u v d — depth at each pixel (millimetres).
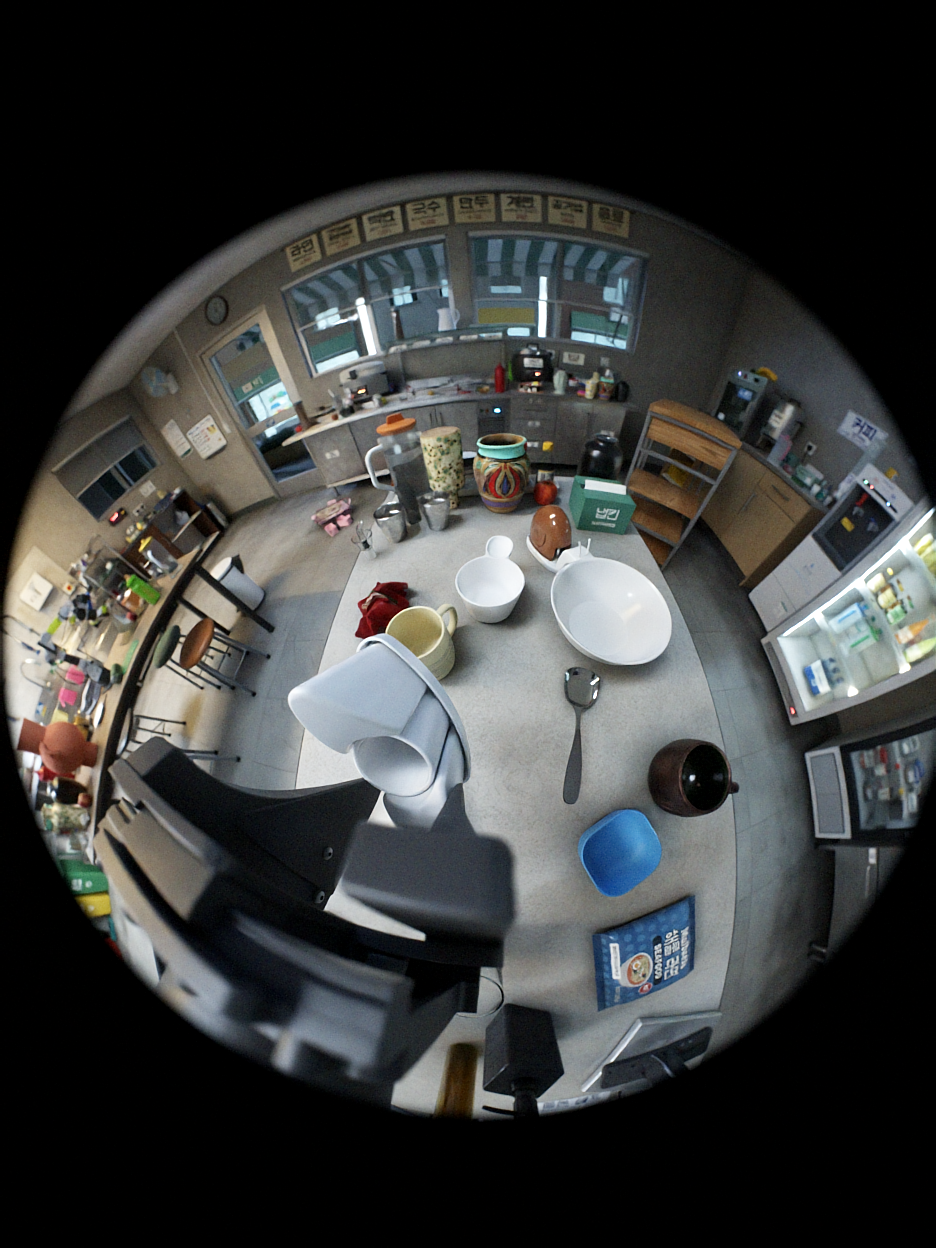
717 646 1137
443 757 128
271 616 1489
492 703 351
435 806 104
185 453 1500
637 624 365
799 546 759
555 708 340
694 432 703
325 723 86
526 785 293
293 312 745
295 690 76
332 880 72
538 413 1575
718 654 1113
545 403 1488
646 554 483
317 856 68
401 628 350
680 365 1107
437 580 473
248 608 1193
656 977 107
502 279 768
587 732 319
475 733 332
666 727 307
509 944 186
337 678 93
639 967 123
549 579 456
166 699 1205
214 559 2133
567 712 336
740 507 1168
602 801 272
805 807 565
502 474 452
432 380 1604
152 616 584
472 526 551
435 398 1311
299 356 1138
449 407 1535
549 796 284
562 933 187
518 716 339
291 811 63
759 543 1076
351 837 92
